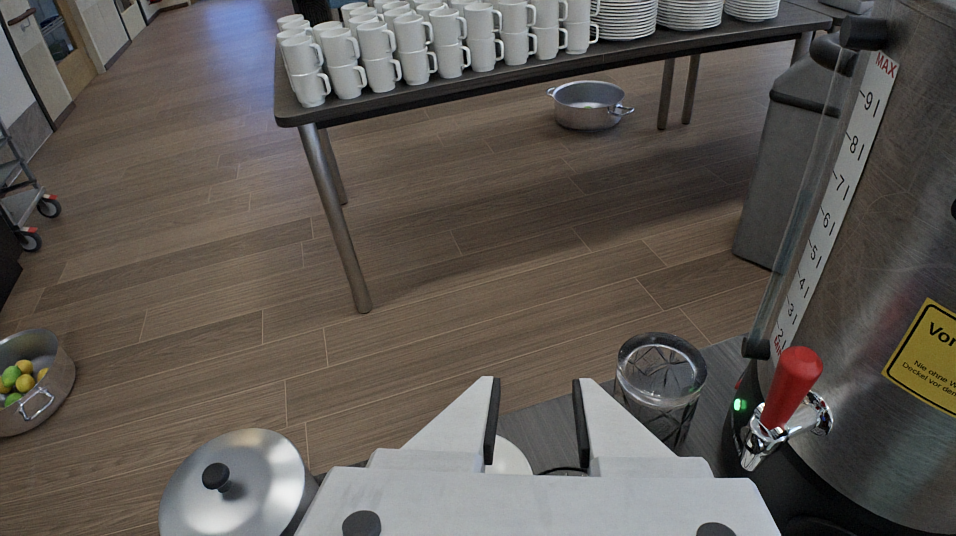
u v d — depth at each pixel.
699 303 1.691
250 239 2.204
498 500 0.084
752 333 0.614
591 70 1.506
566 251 1.958
